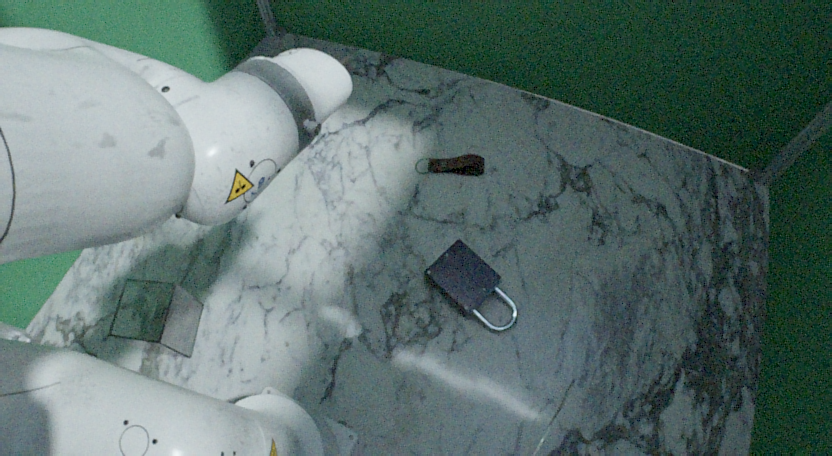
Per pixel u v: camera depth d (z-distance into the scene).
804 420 0.366
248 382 0.501
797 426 0.372
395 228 0.598
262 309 0.547
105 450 0.208
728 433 0.441
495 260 0.568
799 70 0.460
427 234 0.591
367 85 0.740
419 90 0.728
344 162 0.658
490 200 0.614
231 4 0.712
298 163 0.662
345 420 0.477
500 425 0.468
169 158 0.167
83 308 0.554
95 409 0.220
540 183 0.625
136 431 0.213
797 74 0.465
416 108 0.707
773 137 0.553
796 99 0.491
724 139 0.602
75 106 0.123
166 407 0.230
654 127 0.652
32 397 0.219
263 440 0.309
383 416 0.478
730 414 0.451
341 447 0.457
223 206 0.245
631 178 0.624
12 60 0.108
